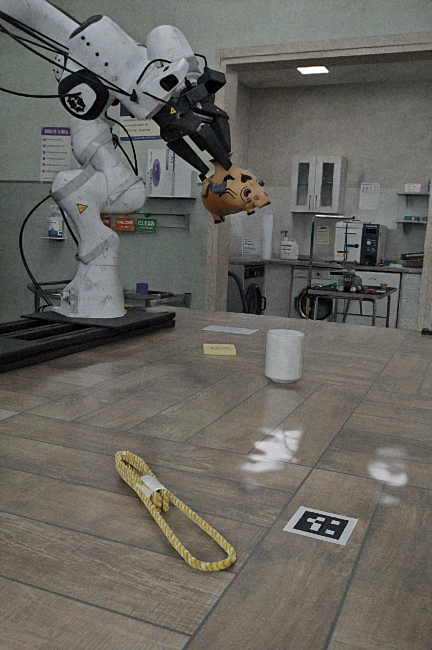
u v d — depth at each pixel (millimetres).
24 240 3649
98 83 1015
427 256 2746
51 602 484
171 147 1219
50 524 609
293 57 2878
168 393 1111
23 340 1299
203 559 557
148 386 1153
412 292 6381
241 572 539
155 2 3128
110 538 587
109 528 606
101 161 1667
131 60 1056
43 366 1275
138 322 1634
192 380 1214
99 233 1630
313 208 6994
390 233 6977
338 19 2780
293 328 1941
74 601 486
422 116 6699
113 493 686
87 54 1047
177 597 498
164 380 1204
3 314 3784
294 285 6929
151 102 1079
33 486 694
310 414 1021
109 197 1625
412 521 651
